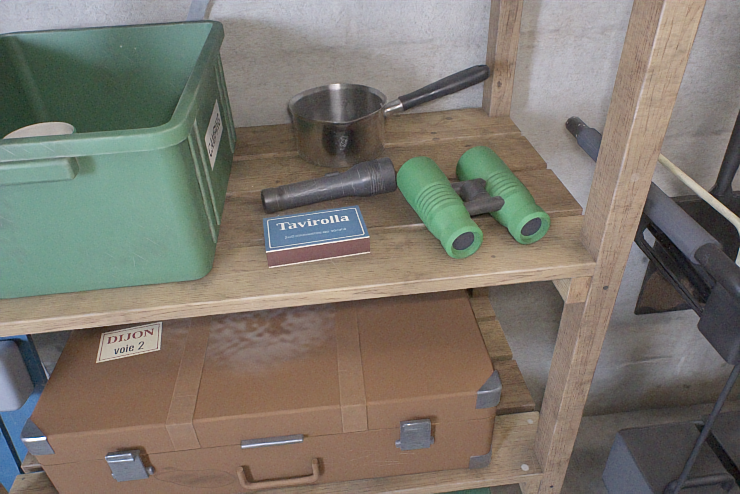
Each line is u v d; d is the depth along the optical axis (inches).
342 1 32.19
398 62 34.55
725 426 45.84
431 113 35.67
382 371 29.15
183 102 20.53
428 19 33.27
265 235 23.63
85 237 20.87
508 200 23.70
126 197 20.09
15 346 35.83
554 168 40.24
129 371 29.91
